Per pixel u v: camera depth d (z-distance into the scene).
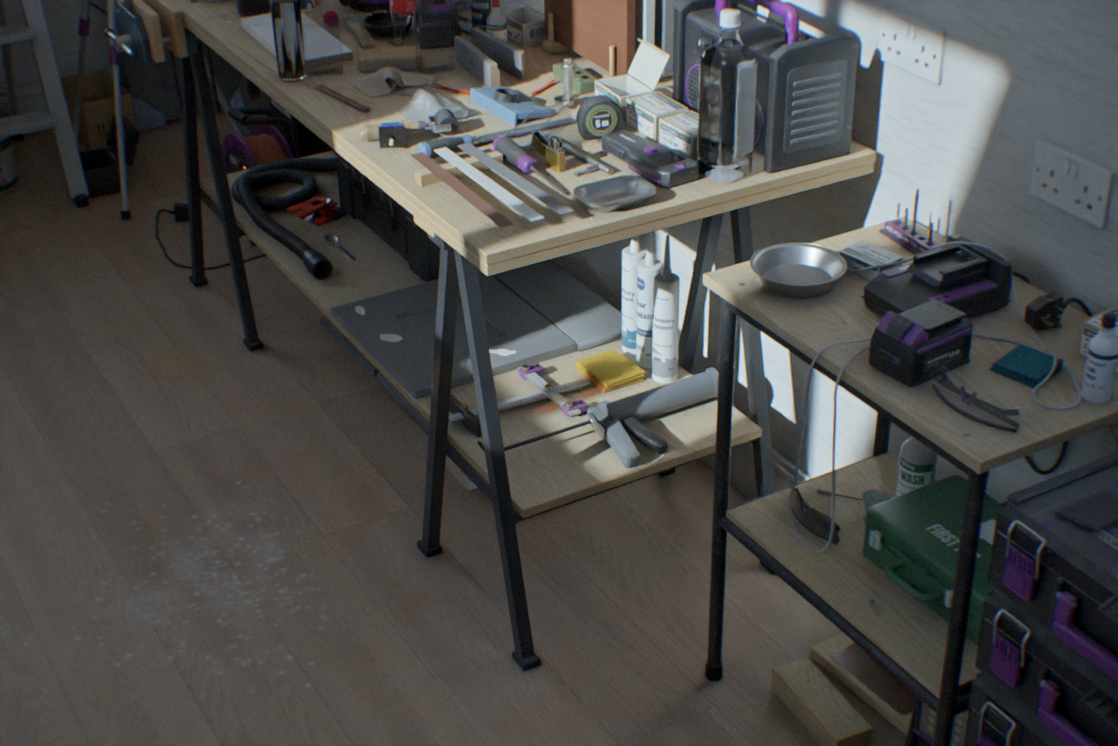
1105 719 1.868
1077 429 2.121
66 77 5.114
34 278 4.271
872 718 2.788
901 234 2.578
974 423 2.128
